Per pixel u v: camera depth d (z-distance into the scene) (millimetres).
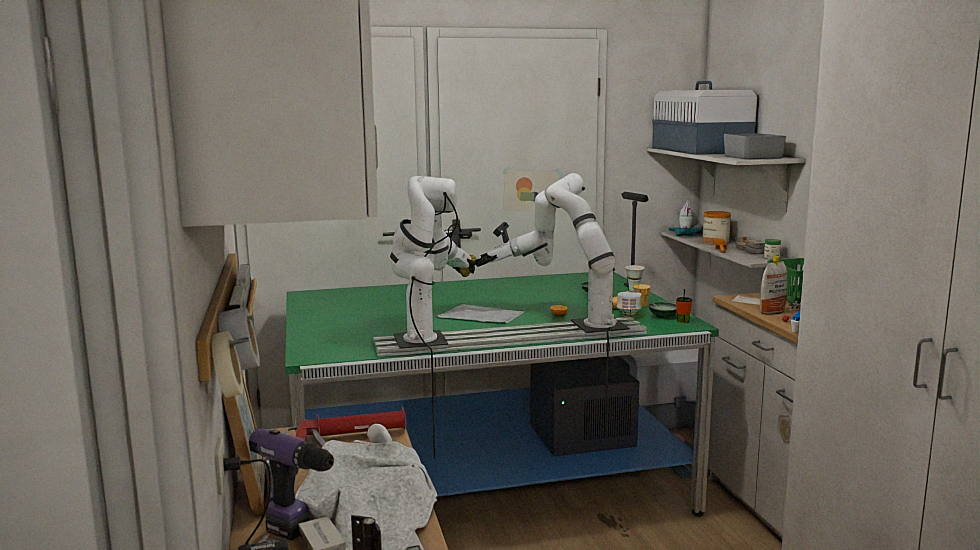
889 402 2245
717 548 3118
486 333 3037
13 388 979
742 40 3924
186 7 1146
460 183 4055
